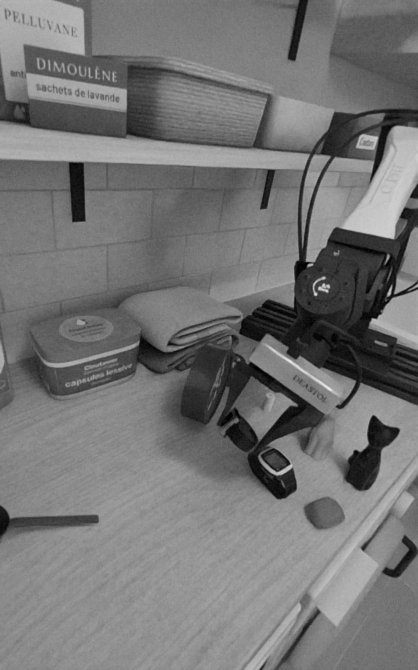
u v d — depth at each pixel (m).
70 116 0.390
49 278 0.653
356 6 0.798
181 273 0.867
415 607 1.243
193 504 0.475
